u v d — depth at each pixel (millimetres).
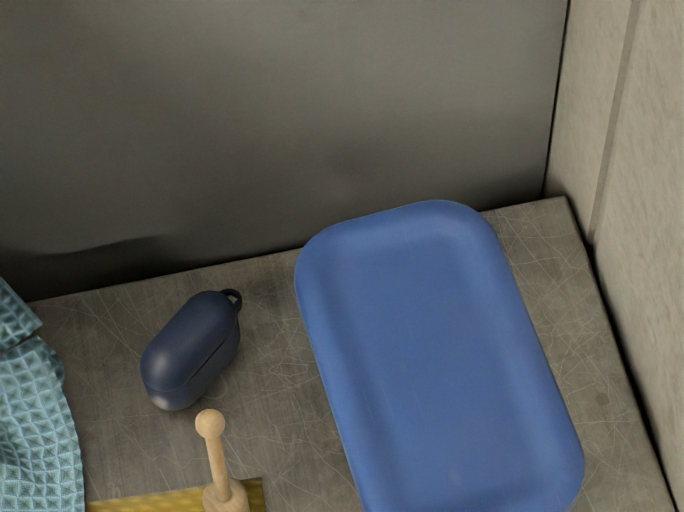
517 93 824
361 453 708
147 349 761
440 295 750
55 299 830
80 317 824
